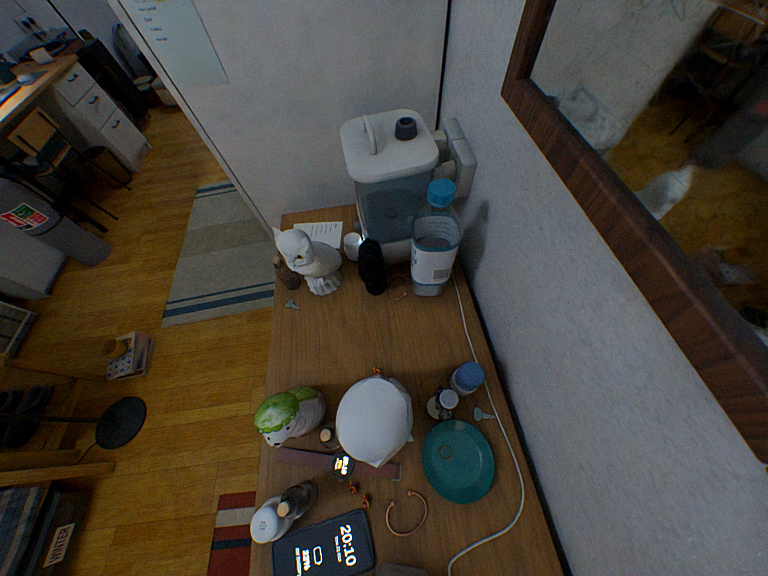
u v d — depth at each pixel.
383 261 0.520
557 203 0.294
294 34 0.497
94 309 1.691
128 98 2.586
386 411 0.299
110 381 1.443
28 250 1.682
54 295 1.775
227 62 0.520
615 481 0.269
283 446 0.461
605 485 0.284
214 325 1.562
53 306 1.730
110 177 2.214
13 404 1.238
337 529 0.393
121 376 1.419
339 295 0.602
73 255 1.779
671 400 0.201
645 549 0.244
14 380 1.492
